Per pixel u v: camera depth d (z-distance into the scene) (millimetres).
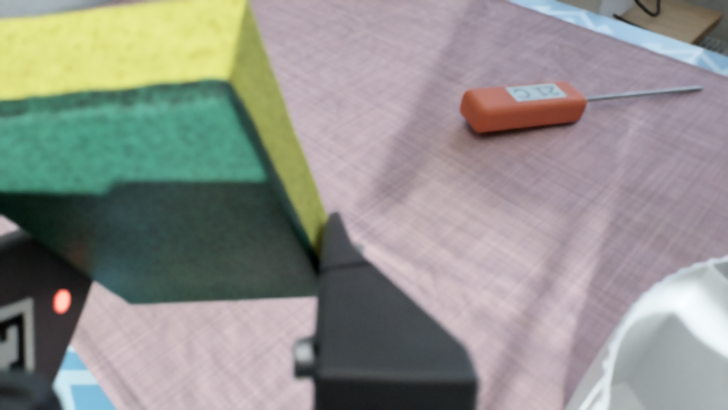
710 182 360
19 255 109
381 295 86
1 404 59
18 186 92
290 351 258
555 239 318
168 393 241
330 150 377
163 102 74
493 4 572
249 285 132
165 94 74
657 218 333
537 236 319
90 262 120
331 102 423
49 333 120
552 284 292
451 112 416
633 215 334
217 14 82
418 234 318
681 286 170
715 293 166
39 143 81
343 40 502
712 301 167
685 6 980
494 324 272
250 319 271
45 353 119
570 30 529
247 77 82
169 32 81
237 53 78
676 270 302
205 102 73
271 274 126
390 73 459
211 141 81
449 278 294
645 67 476
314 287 134
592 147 386
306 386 245
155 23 83
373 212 331
